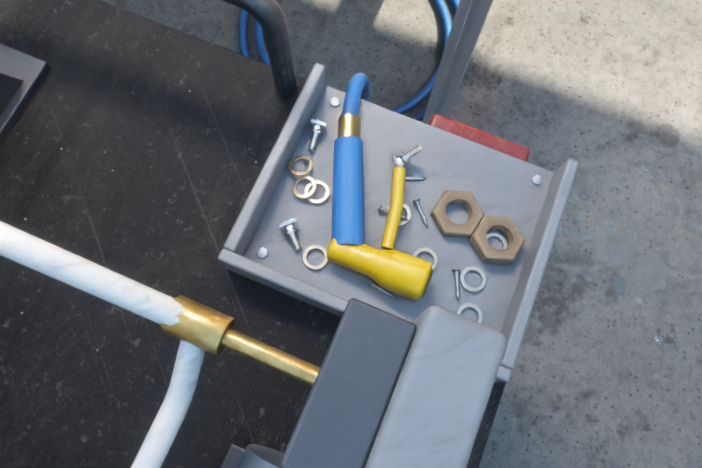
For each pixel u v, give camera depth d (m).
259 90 0.609
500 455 0.988
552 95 1.197
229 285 0.547
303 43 1.227
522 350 1.042
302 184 0.574
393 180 0.551
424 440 0.204
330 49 1.223
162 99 0.604
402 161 0.565
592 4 1.266
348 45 1.227
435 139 0.590
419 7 1.257
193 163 0.583
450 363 0.212
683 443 0.998
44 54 0.618
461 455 0.203
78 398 0.515
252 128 0.596
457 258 0.553
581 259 1.093
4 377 0.519
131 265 0.551
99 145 0.588
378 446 0.205
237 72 0.615
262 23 0.488
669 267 1.091
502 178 0.578
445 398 0.208
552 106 1.190
